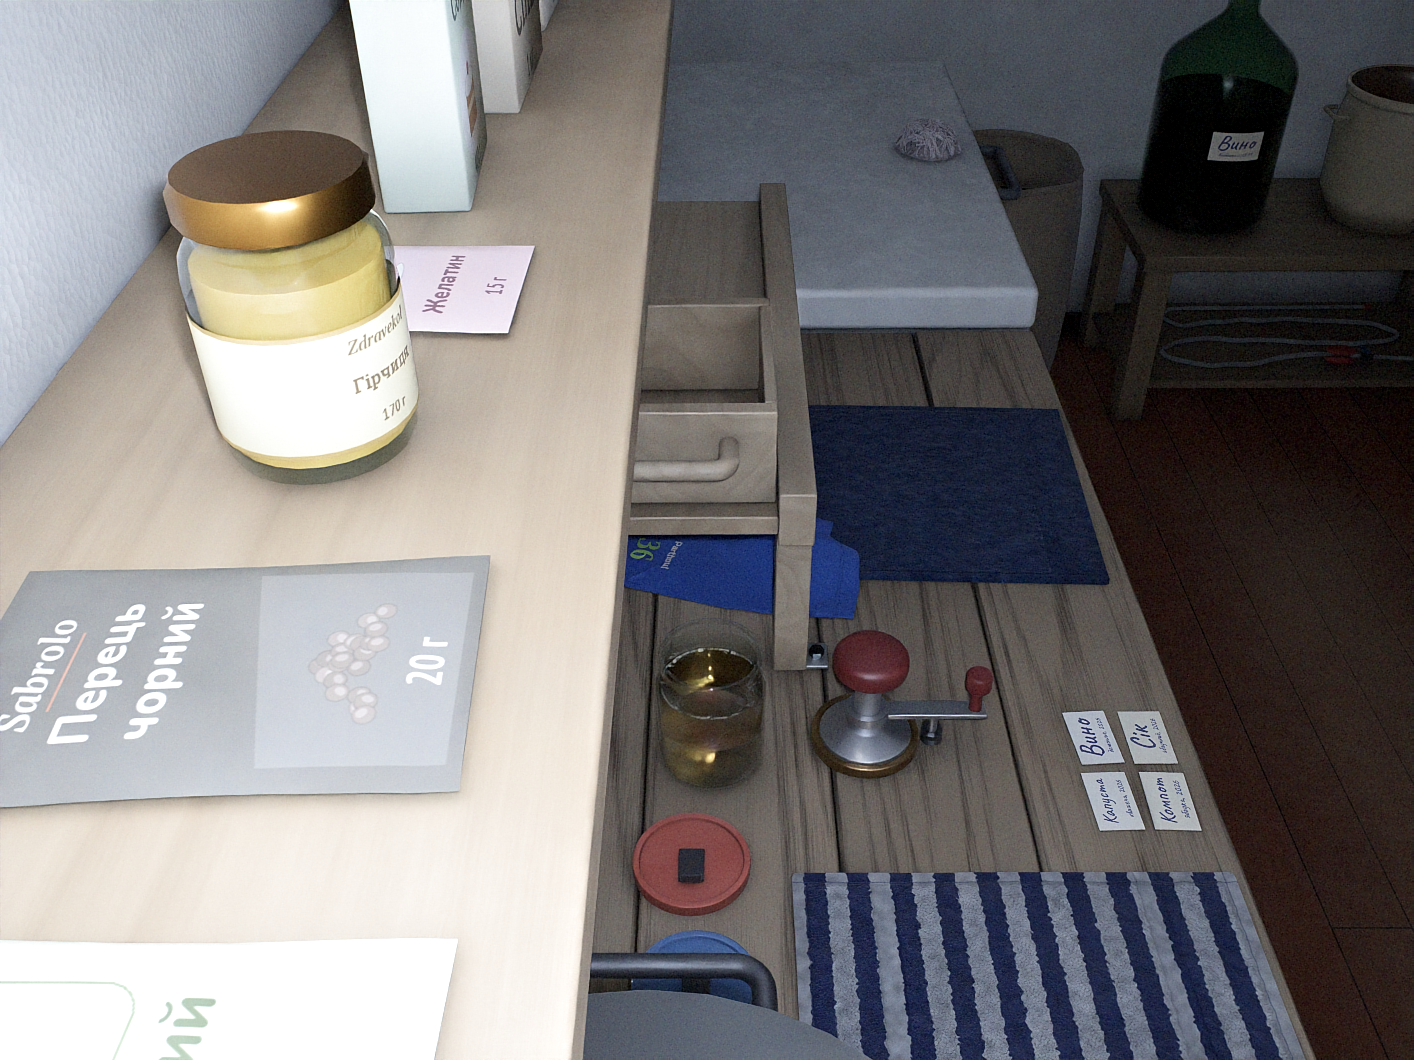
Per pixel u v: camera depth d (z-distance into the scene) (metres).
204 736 0.308
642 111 0.644
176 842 0.290
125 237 0.509
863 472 1.435
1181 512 2.808
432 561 0.361
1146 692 1.169
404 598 0.348
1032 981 0.936
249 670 0.325
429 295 0.483
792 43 2.990
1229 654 2.458
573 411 0.428
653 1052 0.463
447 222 0.544
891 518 1.369
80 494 0.394
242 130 0.635
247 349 0.362
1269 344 3.170
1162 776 1.090
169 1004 0.250
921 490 1.407
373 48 0.510
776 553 1.114
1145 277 2.874
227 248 0.348
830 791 1.084
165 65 0.547
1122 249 3.202
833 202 1.986
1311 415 3.104
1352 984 1.906
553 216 0.548
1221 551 2.702
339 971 0.257
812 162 2.109
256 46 0.654
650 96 0.660
